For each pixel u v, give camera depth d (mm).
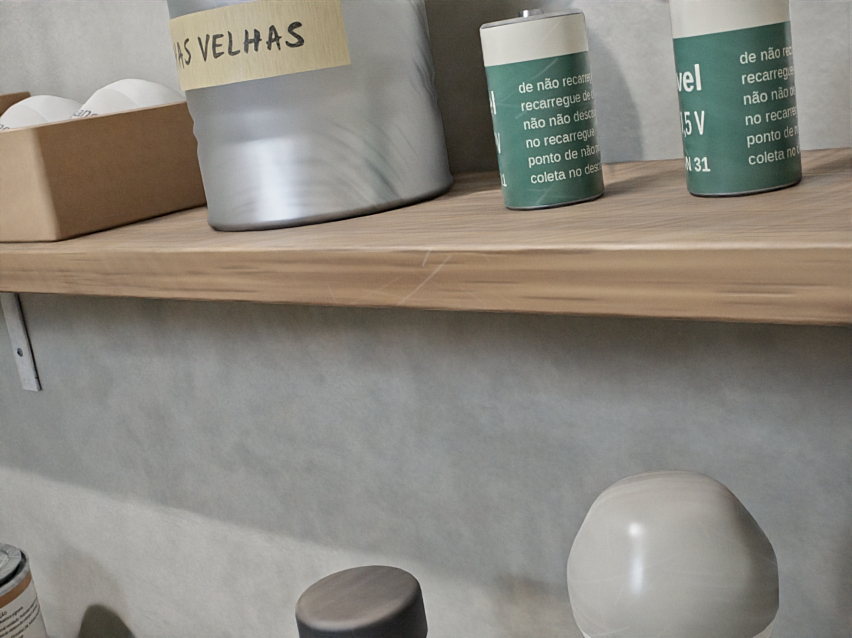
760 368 432
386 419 579
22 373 813
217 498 701
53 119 590
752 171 314
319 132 392
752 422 441
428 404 556
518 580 549
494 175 465
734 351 437
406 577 471
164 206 510
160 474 737
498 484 540
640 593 294
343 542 631
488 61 349
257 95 391
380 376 573
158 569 773
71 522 837
